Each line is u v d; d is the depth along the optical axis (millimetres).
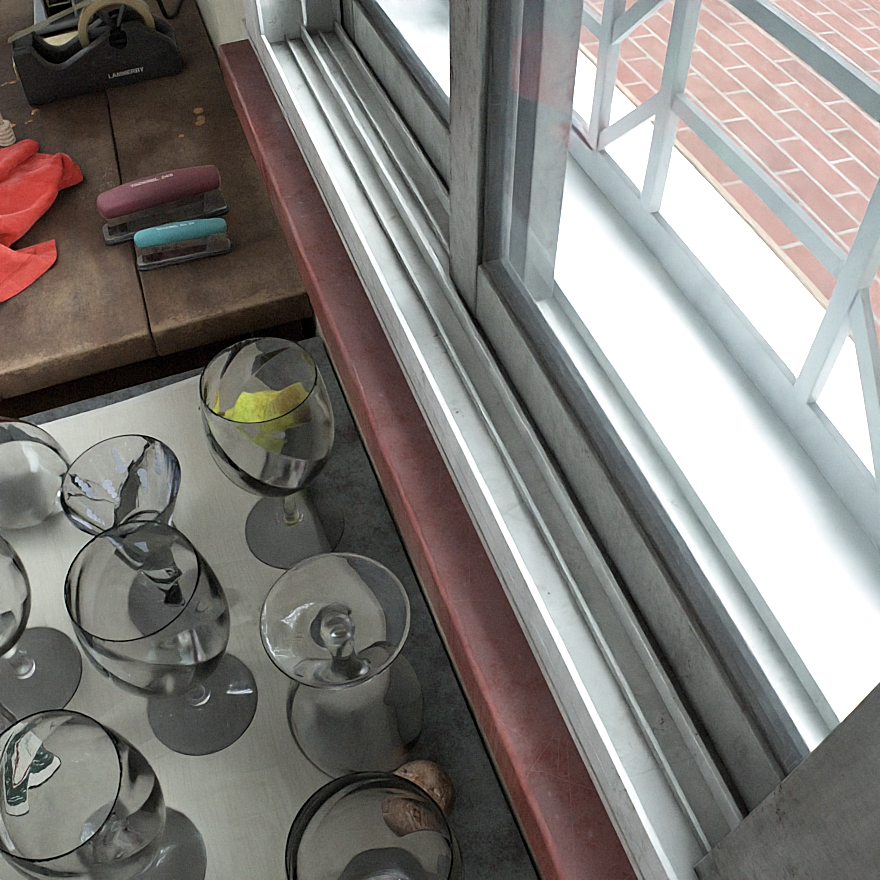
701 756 326
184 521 707
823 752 198
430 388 437
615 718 345
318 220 577
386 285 480
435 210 549
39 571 677
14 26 1199
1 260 815
